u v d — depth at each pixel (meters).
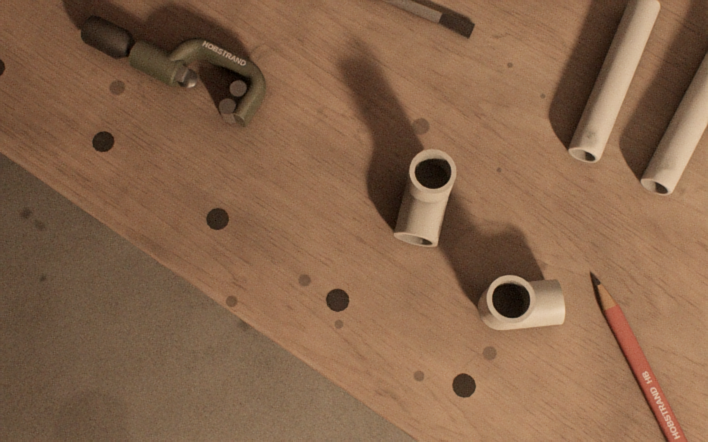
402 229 0.642
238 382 1.530
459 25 0.708
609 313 0.648
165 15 0.721
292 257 0.669
